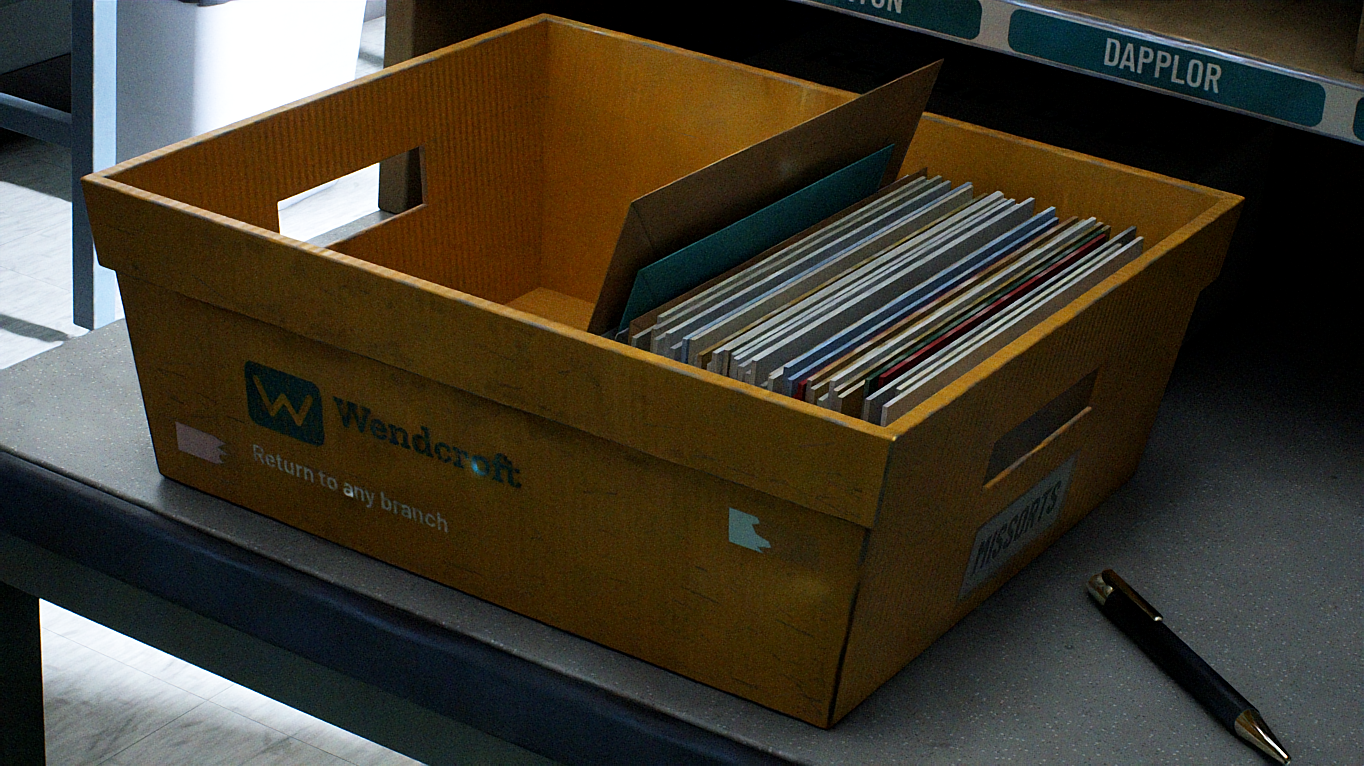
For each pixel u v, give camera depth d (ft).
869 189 3.554
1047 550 3.497
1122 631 3.315
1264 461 3.805
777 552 2.958
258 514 3.394
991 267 3.374
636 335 3.108
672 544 3.035
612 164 4.025
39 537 3.457
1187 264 3.461
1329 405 4.007
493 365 3.039
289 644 3.278
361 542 3.310
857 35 4.490
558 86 4.046
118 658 8.099
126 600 3.542
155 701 7.898
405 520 3.250
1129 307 3.316
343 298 3.118
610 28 4.744
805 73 4.274
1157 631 3.251
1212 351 4.157
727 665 3.074
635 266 3.111
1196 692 3.162
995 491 3.200
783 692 3.047
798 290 3.268
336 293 3.120
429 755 3.343
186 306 3.289
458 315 3.033
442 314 3.046
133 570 3.382
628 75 3.983
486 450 3.124
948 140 3.751
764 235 3.326
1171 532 3.575
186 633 3.501
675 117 3.957
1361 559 3.549
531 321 2.984
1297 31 3.675
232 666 3.475
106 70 9.657
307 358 3.215
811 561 2.938
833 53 4.385
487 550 3.197
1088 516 3.597
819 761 2.983
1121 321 3.311
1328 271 4.449
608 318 3.125
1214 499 3.678
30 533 3.464
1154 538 3.554
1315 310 4.354
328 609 3.225
